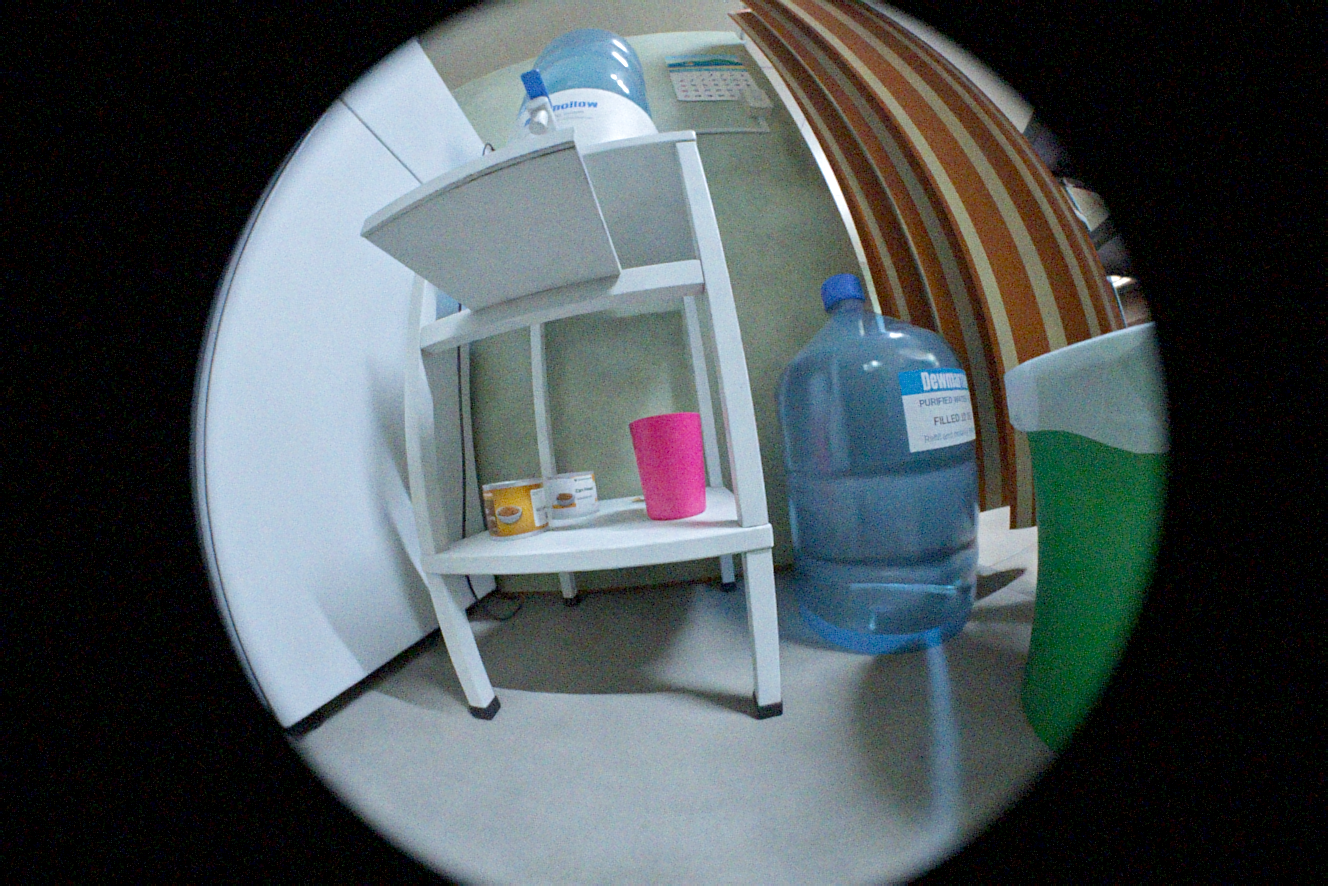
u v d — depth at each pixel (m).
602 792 0.151
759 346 0.569
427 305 0.238
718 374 0.237
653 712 0.245
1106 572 0.065
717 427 0.566
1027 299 0.213
